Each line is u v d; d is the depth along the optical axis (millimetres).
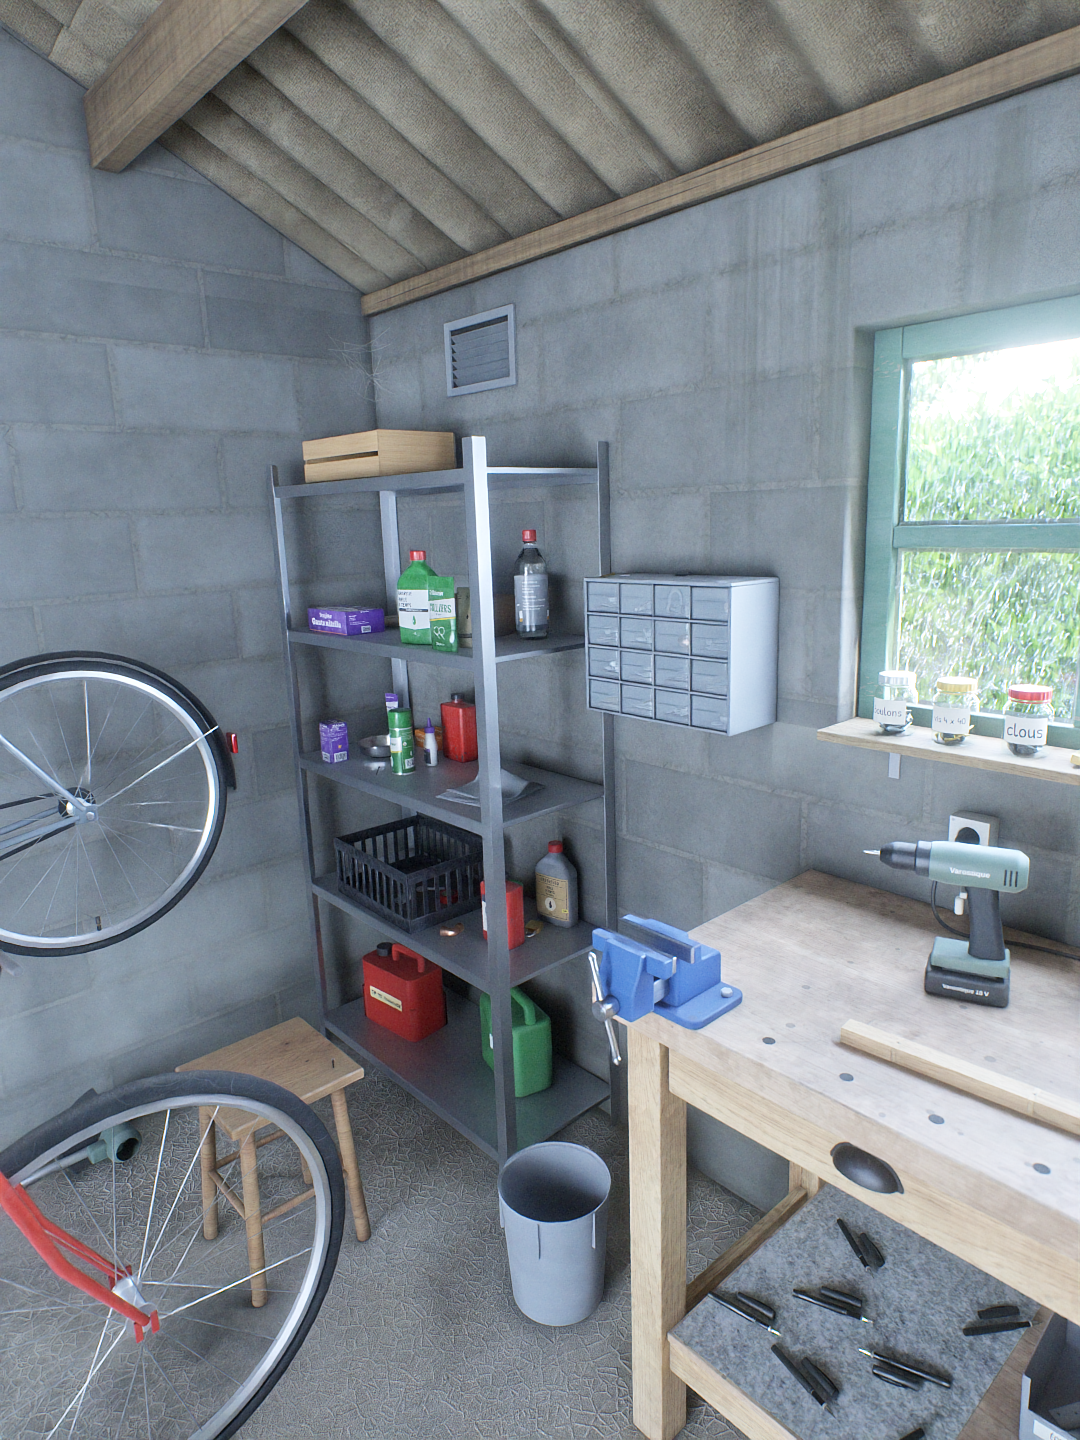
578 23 1561
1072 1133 1074
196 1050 2686
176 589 2459
